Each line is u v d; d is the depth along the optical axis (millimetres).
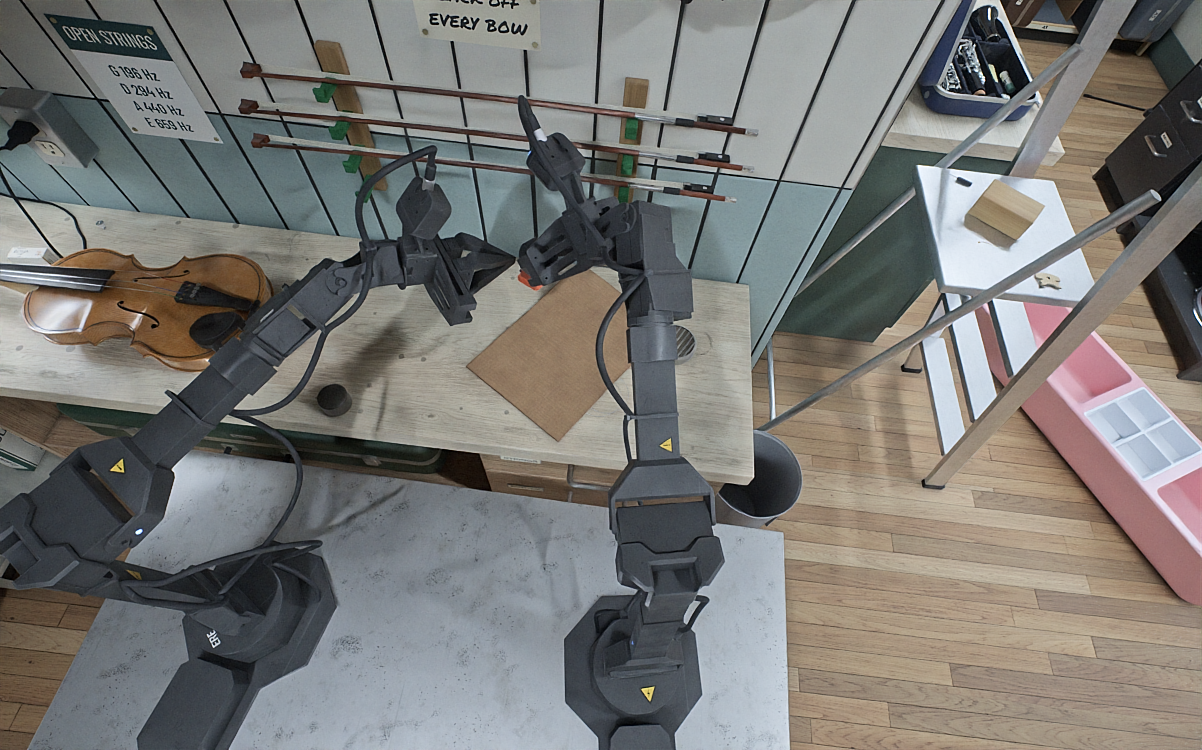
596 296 1064
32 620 1523
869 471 1868
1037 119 1206
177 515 949
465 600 911
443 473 1296
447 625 892
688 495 560
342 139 836
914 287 1839
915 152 1419
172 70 845
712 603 930
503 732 828
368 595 907
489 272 706
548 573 938
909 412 1983
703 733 842
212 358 565
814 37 714
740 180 913
